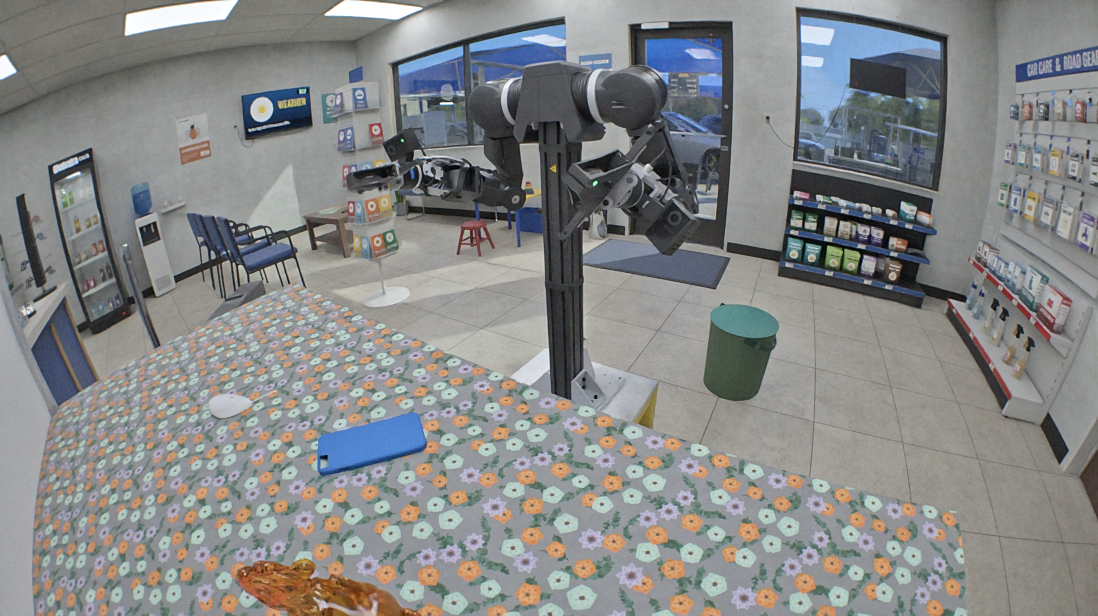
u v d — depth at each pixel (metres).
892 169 3.193
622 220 3.987
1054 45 0.705
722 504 0.353
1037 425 1.073
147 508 0.272
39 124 1.235
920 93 3.375
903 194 2.409
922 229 2.239
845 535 0.290
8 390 0.189
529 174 4.328
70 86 1.464
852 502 0.323
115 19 1.161
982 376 1.548
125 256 1.272
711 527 0.330
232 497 0.329
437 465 0.414
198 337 0.675
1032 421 1.095
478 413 0.496
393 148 0.704
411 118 11.391
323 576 0.270
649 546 0.319
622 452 0.431
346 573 0.279
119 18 1.192
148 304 2.938
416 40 4.322
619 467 0.411
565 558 0.312
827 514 0.318
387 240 2.562
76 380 0.742
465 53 4.161
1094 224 0.668
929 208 2.305
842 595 0.235
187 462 0.358
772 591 0.257
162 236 3.238
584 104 0.640
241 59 3.465
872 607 0.214
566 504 0.368
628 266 3.194
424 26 4.170
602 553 0.315
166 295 3.150
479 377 0.568
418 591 0.274
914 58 2.162
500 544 0.325
